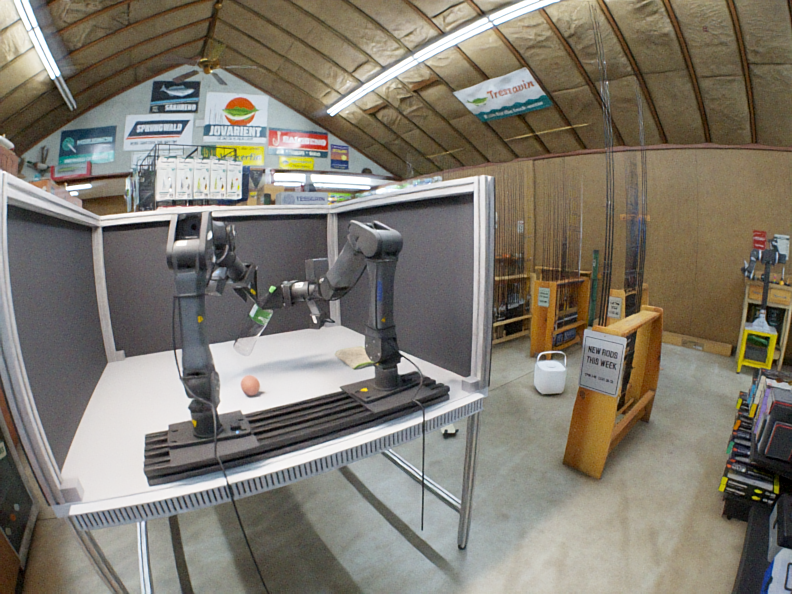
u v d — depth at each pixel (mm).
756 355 2330
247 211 1444
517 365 3186
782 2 886
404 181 7469
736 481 985
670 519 1109
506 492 1501
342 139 6533
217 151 5149
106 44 2499
